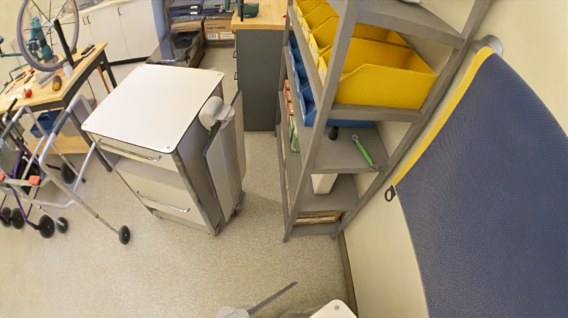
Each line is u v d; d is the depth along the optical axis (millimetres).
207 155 692
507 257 243
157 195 988
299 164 1159
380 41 591
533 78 254
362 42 571
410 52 594
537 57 233
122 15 1909
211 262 1233
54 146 1067
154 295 1053
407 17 375
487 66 294
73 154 1557
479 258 307
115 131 656
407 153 733
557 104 206
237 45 1290
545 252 168
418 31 379
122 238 1153
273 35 1259
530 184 219
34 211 1156
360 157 790
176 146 647
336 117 566
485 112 313
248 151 1762
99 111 709
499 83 272
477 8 319
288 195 1325
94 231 1209
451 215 401
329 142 819
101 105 730
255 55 1357
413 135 641
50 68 863
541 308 139
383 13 356
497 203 285
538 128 203
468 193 357
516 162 249
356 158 786
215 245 1301
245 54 1344
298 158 1181
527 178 226
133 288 1049
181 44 2104
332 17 660
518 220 235
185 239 1298
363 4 376
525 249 209
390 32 689
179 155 696
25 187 903
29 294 754
